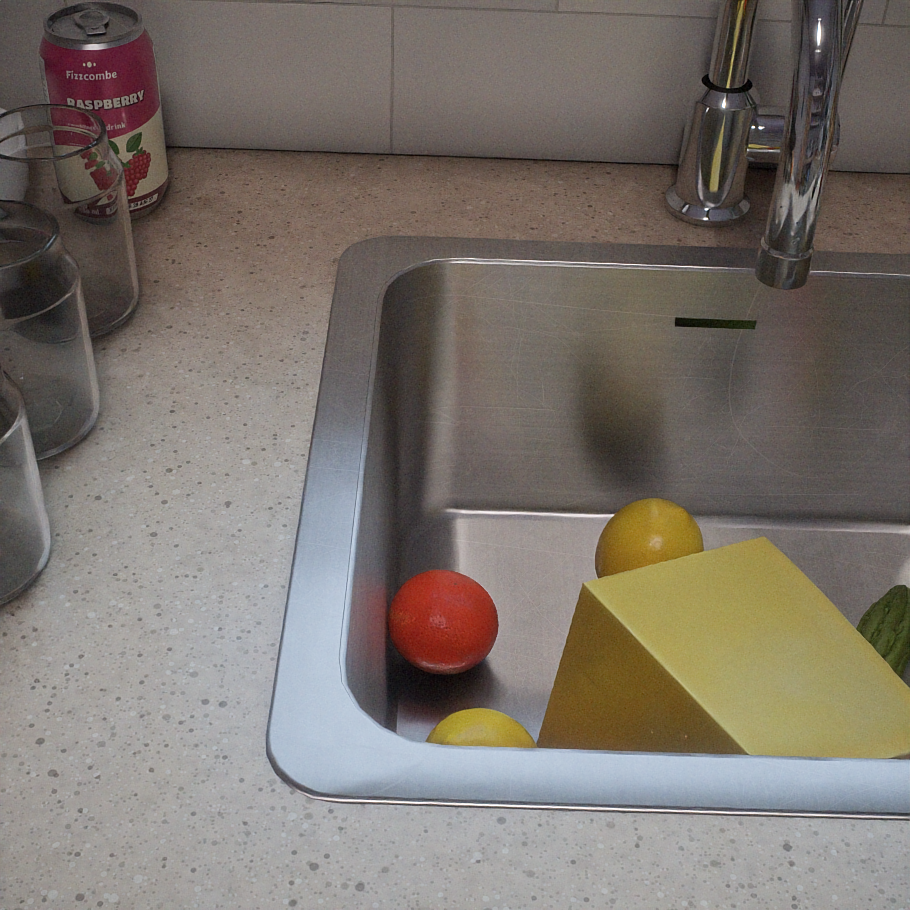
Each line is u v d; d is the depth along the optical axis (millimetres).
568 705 713
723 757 532
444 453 885
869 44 853
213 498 641
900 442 877
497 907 481
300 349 735
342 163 896
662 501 824
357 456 665
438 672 783
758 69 865
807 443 879
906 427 870
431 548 888
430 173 890
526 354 842
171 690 552
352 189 870
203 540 619
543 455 887
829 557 893
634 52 859
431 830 505
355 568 609
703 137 820
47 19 776
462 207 857
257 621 582
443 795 514
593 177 892
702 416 867
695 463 889
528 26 850
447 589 780
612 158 905
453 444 882
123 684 553
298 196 861
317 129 896
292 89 879
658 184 888
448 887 487
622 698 672
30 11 848
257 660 566
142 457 662
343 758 526
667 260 812
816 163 619
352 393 703
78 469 654
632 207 864
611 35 852
